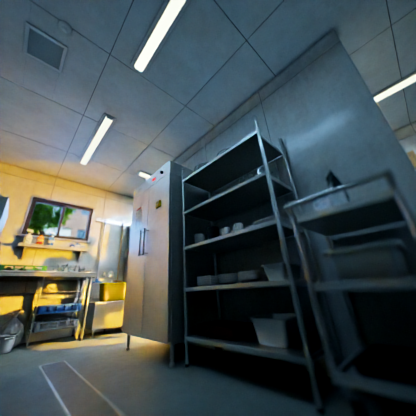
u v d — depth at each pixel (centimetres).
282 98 203.1
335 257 96.9
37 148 301.2
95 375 147.1
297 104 188.4
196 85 221.8
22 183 335.1
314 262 142.1
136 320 199.2
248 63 202.9
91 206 396.8
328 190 94.9
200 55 193.9
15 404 111.3
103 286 320.9
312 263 143.1
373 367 81.2
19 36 173.2
